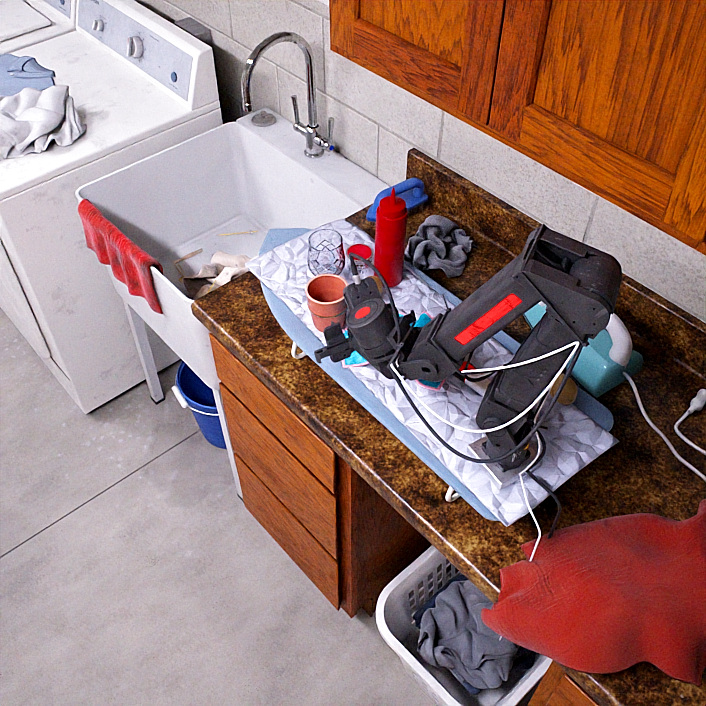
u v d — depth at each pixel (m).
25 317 2.215
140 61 2.184
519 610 1.089
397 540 1.839
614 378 1.356
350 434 1.334
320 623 2.027
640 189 0.954
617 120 0.939
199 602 2.068
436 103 1.192
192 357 1.857
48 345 2.329
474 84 1.082
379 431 1.339
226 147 2.150
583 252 0.872
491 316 0.929
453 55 1.097
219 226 2.286
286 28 1.920
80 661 1.959
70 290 2.141
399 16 1.140
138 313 2.063
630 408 1.371
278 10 1.908
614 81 0.914
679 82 0.850
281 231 1.544
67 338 2.234
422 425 1.209
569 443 1.183
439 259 1.611
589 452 1.172
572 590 1.076
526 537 1.198
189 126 2.095
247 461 1.859
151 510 2.263
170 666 1.950
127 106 2.092
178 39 2.038
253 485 1.929
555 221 1.544
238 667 1.949
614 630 1.031
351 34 1.233
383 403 1.240
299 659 1.962
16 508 2.267
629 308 1.476
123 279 1.874
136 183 2.013
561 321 0.859
